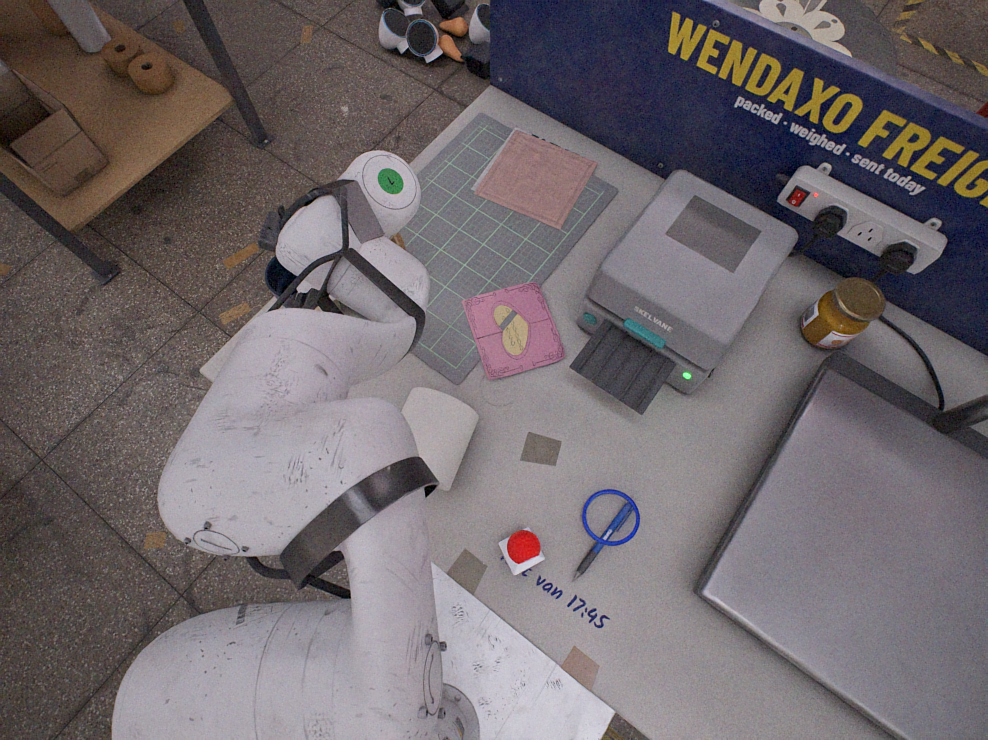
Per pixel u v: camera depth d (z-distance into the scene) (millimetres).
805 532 669
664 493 767
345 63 2205
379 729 266
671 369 762
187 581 1477
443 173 977
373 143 2047
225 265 1850
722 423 805
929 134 662
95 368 1712
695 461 784
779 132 777
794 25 2252
